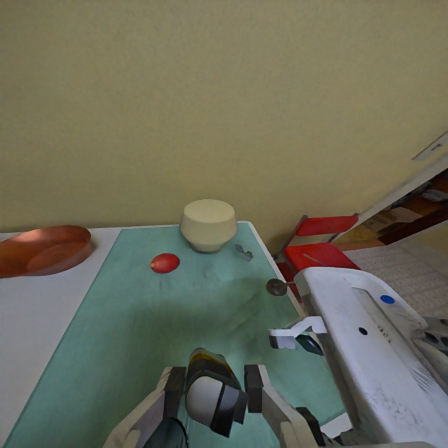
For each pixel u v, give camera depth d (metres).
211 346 0.276
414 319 0.107
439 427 0.075
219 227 0.314
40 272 0.312
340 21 0.231
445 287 1.307
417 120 0.404
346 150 0.445
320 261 0.692
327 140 0.404
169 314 0.311
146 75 0.241
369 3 0.221
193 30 0.212
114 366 0.241
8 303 0.296
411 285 1.283
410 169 0.583
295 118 0.340
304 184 0.540
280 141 0.381
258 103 0.302
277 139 0.375
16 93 0.231
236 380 0.092
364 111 0.356
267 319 0.325
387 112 0.369
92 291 0.331
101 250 0.425
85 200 0.422
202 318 0.312
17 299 0.304
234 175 0.446
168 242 0.479
